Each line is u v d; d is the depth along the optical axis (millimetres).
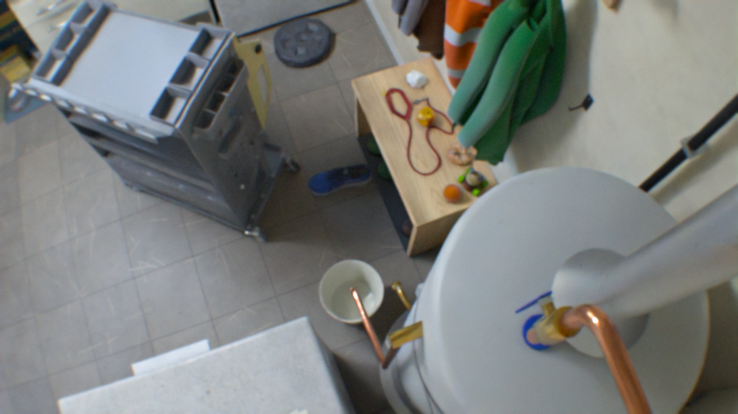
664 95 948
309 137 2526
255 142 1929
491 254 830
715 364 1021
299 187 2436
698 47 804
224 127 1683
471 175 1891
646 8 896
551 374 761
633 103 1056
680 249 484
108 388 1296
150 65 1515
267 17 2635
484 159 1630
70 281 2230
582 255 766
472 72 1321
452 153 1982
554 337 554
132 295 2227
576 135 1333
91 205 2365
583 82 1212
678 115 928
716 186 885
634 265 587
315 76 2646
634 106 1056
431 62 2153
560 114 1373
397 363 1670
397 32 2497
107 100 1469
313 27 2686
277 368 1346
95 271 2255
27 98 2532
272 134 2525
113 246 2301
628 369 441
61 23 2171
